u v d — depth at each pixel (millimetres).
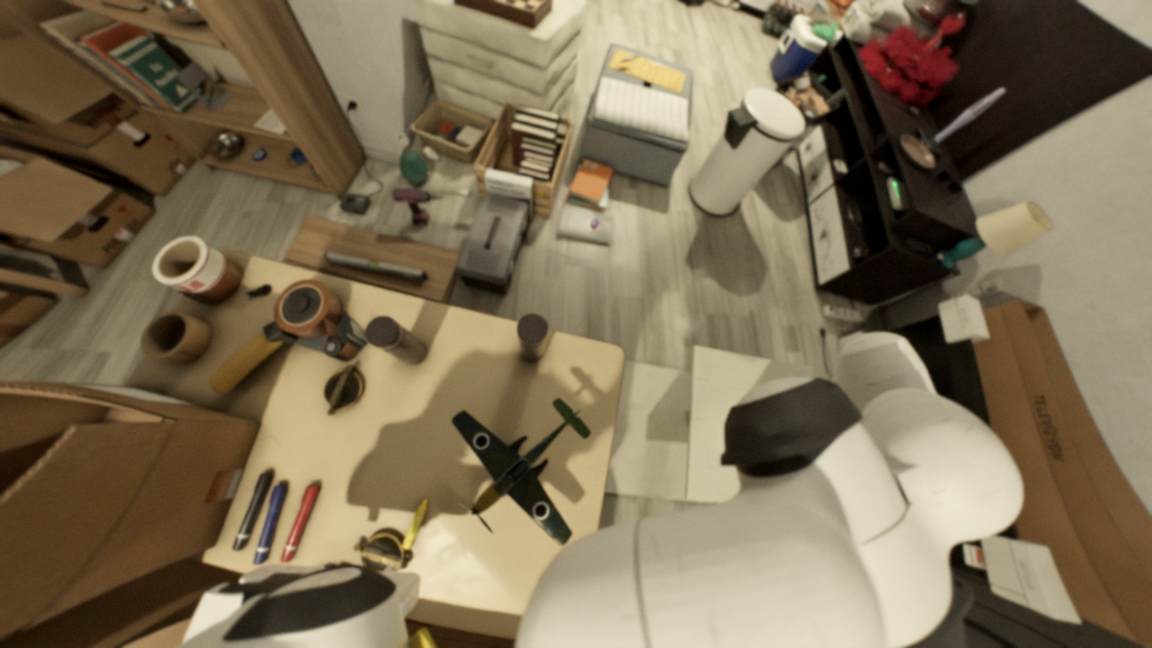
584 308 1479
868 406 331
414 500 510
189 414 393
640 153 1637
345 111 1313
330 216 1424
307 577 227
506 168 1667
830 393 214
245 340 544
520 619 473
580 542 185
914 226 1286
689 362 1472
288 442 502
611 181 1780
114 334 1065
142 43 922
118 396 381
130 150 1145
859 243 1578
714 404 720
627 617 132
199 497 393
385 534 475
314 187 1433
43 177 965
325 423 525
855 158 1861
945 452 190
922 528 180
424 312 629
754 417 222
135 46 910
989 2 1401
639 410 1341
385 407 554
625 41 2339
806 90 1579
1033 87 1182
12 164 1015
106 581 307
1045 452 877
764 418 214
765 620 117
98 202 1059
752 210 1894
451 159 1655
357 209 1416
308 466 496
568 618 139
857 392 421
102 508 290
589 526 543
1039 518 853
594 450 592
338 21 948
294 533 443
